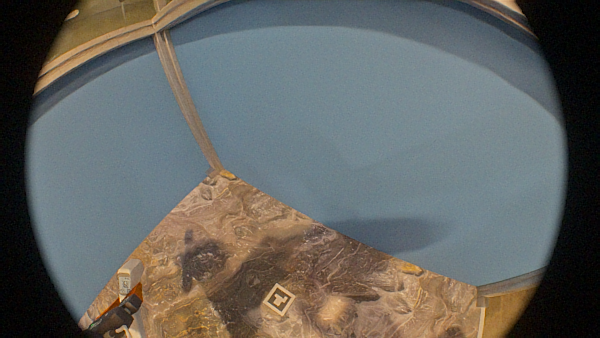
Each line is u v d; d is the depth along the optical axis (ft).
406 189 0.784
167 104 1.293
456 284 1.013
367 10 0.374
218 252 1.446
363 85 0.575
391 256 1.388
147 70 0.967
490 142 0.376
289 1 0.463
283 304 1.127
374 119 0.646
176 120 1.457
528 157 0.267
